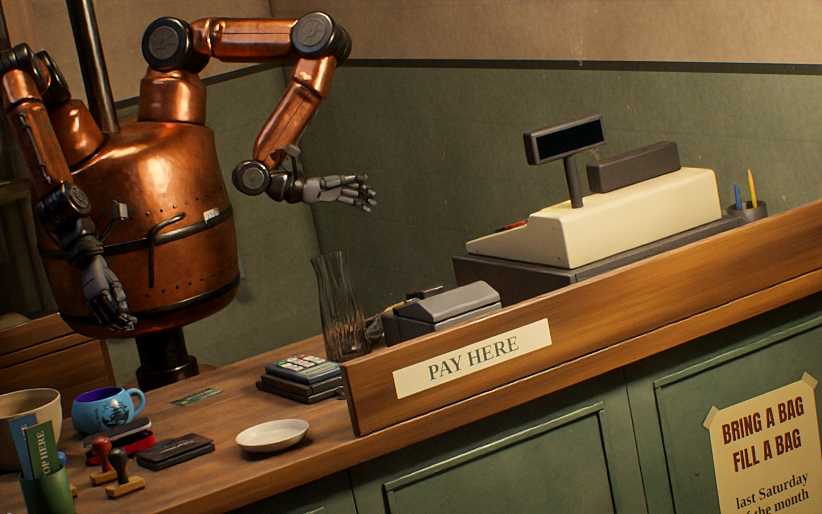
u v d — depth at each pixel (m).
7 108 3.426
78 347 4.914
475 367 3.315
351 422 3.224
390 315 3.608
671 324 3.517
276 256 5.623
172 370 4.067
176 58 4.008
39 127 3.409
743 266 3.592
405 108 5.067
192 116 4.021
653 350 3.499
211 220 3.944
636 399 3.528
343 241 5.555
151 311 3.902
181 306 3.921
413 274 5.275
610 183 3.700
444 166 4.987
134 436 3.356
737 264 3.584
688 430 3.597
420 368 3.260
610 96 4.321
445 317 3.489
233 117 5.511
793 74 3.802
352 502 3.248
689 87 4.082
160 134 3.912
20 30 4.749
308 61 3.906
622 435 3.520
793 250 3.651
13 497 3.240
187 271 3.913
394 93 5.091
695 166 4.141
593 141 3.615
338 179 3.945
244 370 3.760
